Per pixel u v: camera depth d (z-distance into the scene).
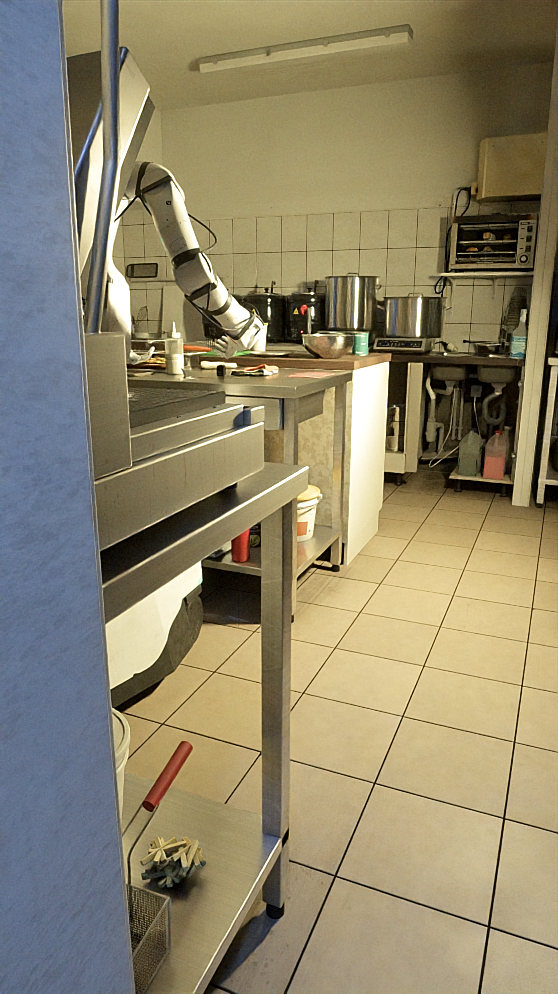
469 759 1.708
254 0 3.171
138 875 1.108
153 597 1.955
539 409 3.888
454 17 3.339
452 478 4.205
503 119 4.096
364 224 4.585
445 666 2.162
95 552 0.360
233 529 0.830
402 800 1.564
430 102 4.234
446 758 1.713
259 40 3.650
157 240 5.244
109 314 1.863
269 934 1.220
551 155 3.454
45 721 0.336
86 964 0.393
